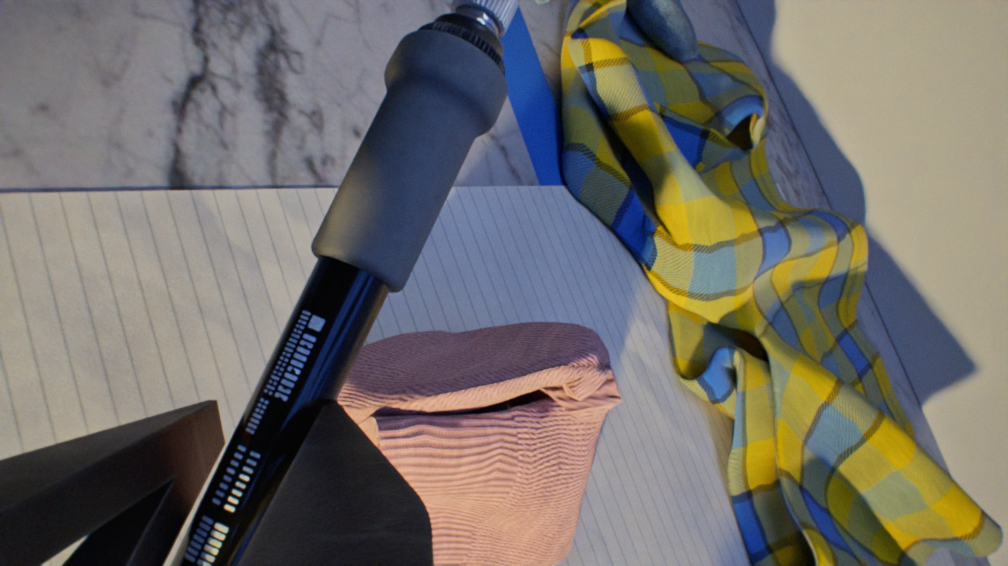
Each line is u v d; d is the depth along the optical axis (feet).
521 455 0.782
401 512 0.283
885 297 1.982
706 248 1.284
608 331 1.212
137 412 0.704
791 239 1.432
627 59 1.325
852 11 2.004
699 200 1.272
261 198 0.886
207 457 0.457
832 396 1.345
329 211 0.468
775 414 1.303
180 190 0.824
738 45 2.102
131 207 0.779
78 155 0.765
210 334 0.781
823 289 1.686
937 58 1.867
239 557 0.421
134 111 0.825
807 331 1.541
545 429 0.805
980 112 1.807
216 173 0.862
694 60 1.728
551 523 0.852
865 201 2.006
